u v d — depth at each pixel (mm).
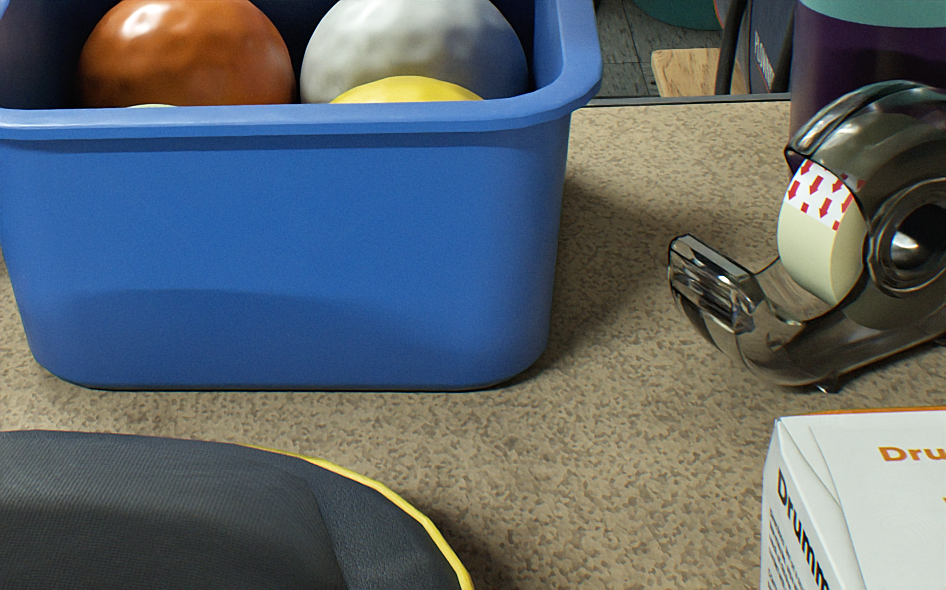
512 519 478
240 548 384
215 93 585
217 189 498
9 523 389
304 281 509
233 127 479
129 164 497
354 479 448
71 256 514
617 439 503
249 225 502
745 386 520
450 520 479
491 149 482
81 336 528
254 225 502
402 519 421
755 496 479
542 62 571
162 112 487
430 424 515
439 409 521
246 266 509
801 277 516
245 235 504
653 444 500
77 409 535
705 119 658
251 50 595
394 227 497
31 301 529
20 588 370
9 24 561
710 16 2836
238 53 591
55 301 524
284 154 490
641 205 609
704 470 489
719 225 595
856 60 552
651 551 464
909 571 283
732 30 1500
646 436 503
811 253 506
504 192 489
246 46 594
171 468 416
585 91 479
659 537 468
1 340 570
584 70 488
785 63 1333
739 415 508
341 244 502
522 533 473
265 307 515
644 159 636
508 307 509
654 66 1677
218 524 389
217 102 585
